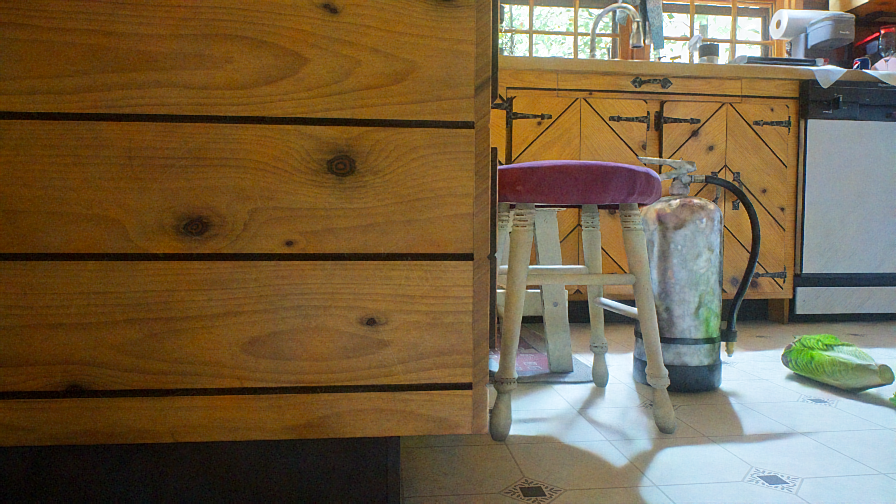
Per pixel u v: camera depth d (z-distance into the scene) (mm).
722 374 1368
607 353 1598
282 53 650
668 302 1206
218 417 662
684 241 1188
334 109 659
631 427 1000
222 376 661
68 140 631
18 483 647
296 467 679
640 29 2347
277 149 655
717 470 820
